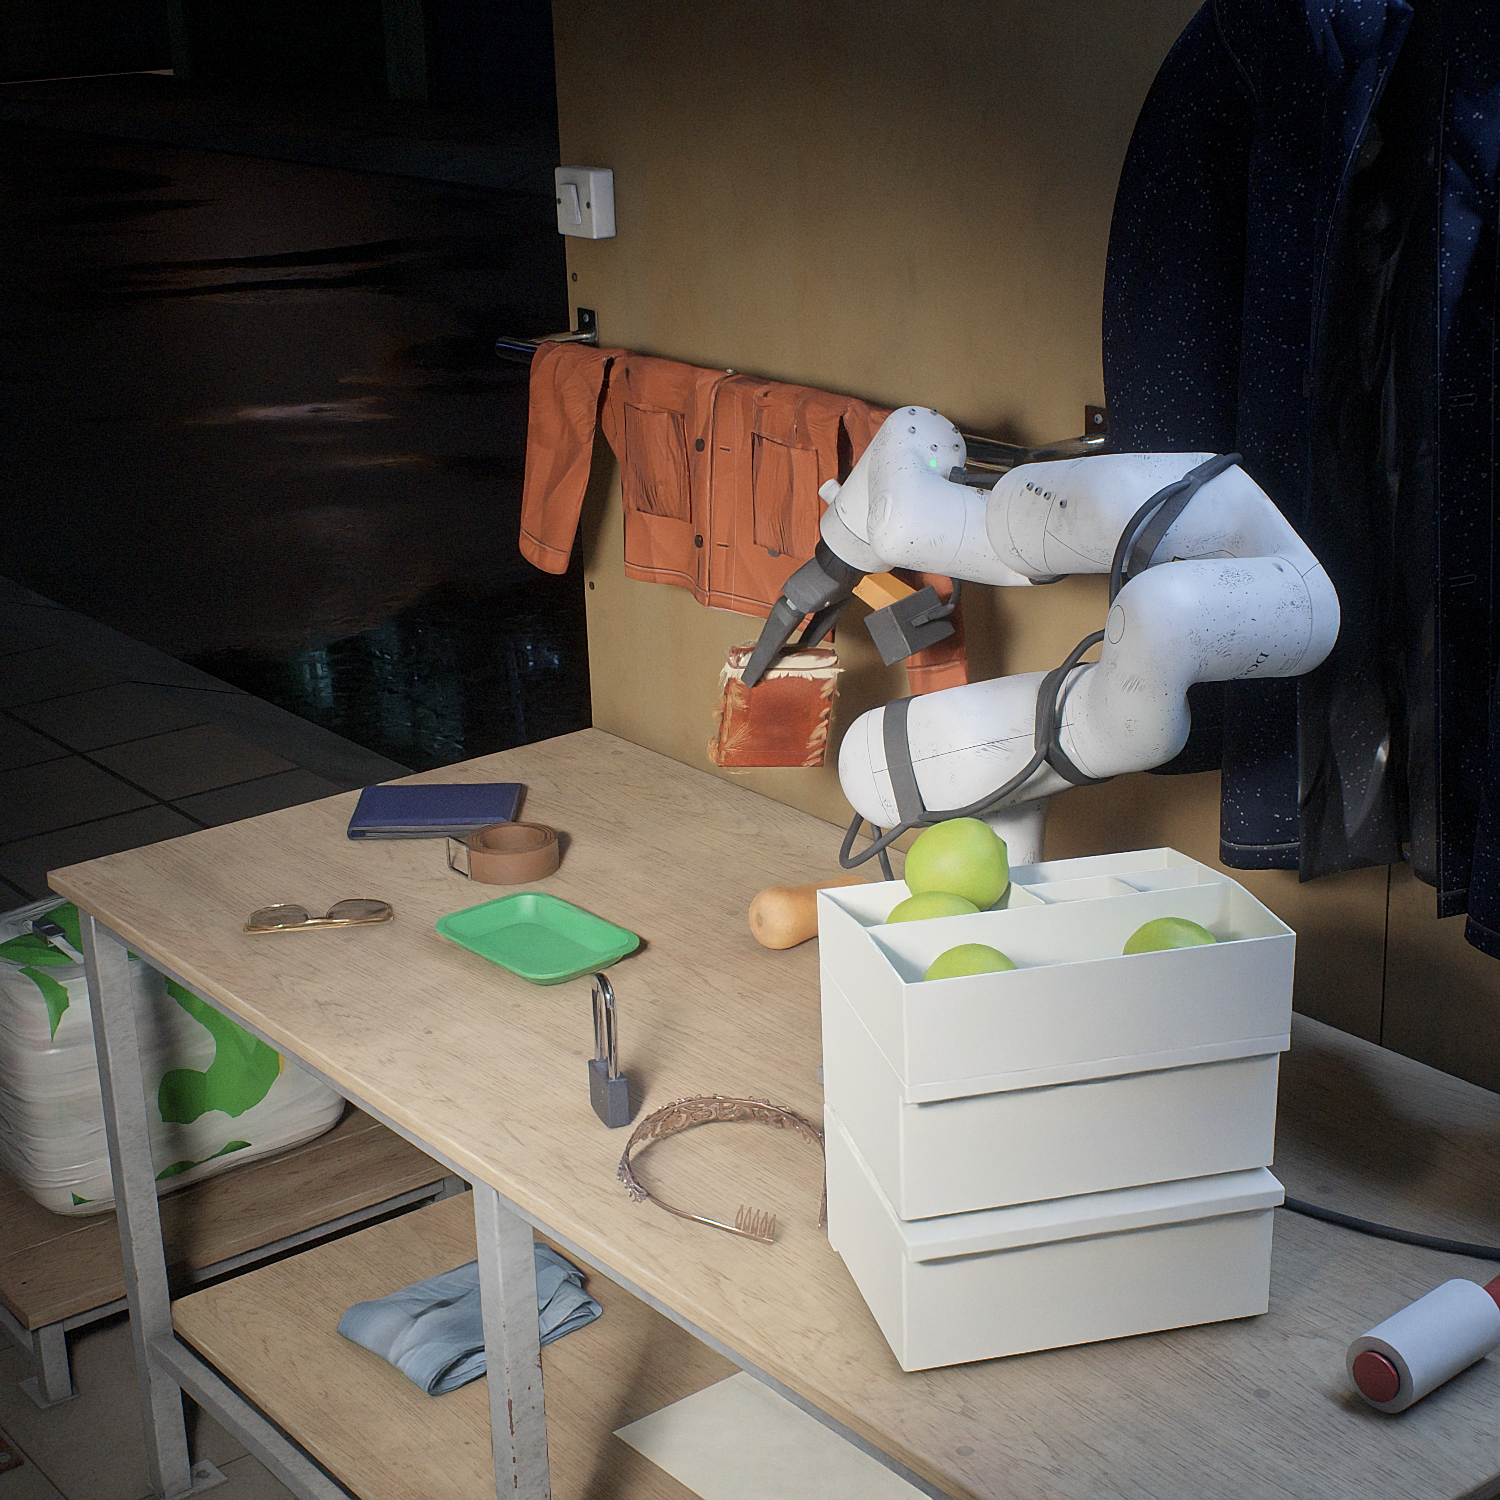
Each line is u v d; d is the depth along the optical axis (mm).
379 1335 2721
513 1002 2319
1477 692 1871
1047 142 2261
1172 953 1645
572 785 2859
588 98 2792
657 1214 1947
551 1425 2608
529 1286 2121
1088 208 2240
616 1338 2757
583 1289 2854
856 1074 1757
